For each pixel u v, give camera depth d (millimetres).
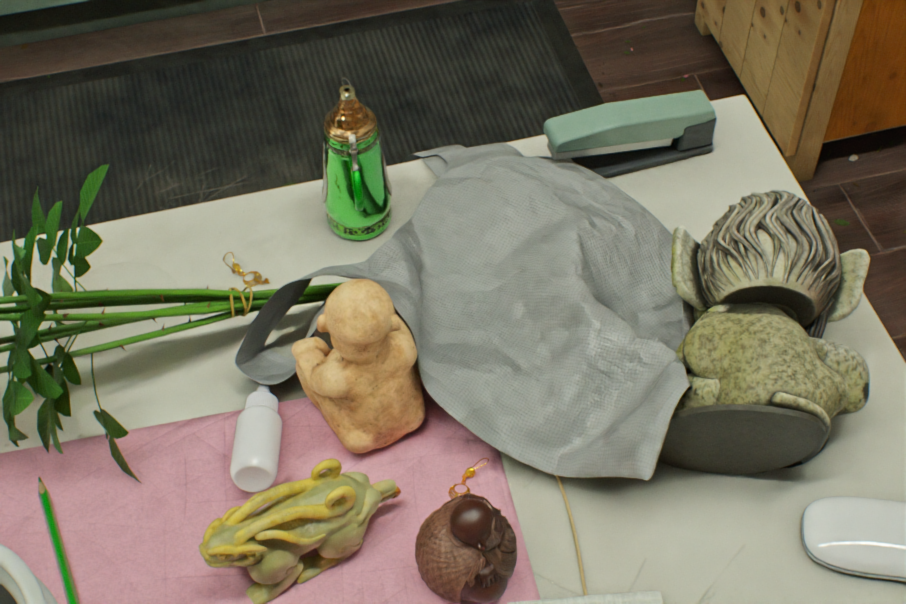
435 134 2425
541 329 992
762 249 921
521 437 945
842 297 957
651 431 883
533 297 1005
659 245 1071
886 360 1017
